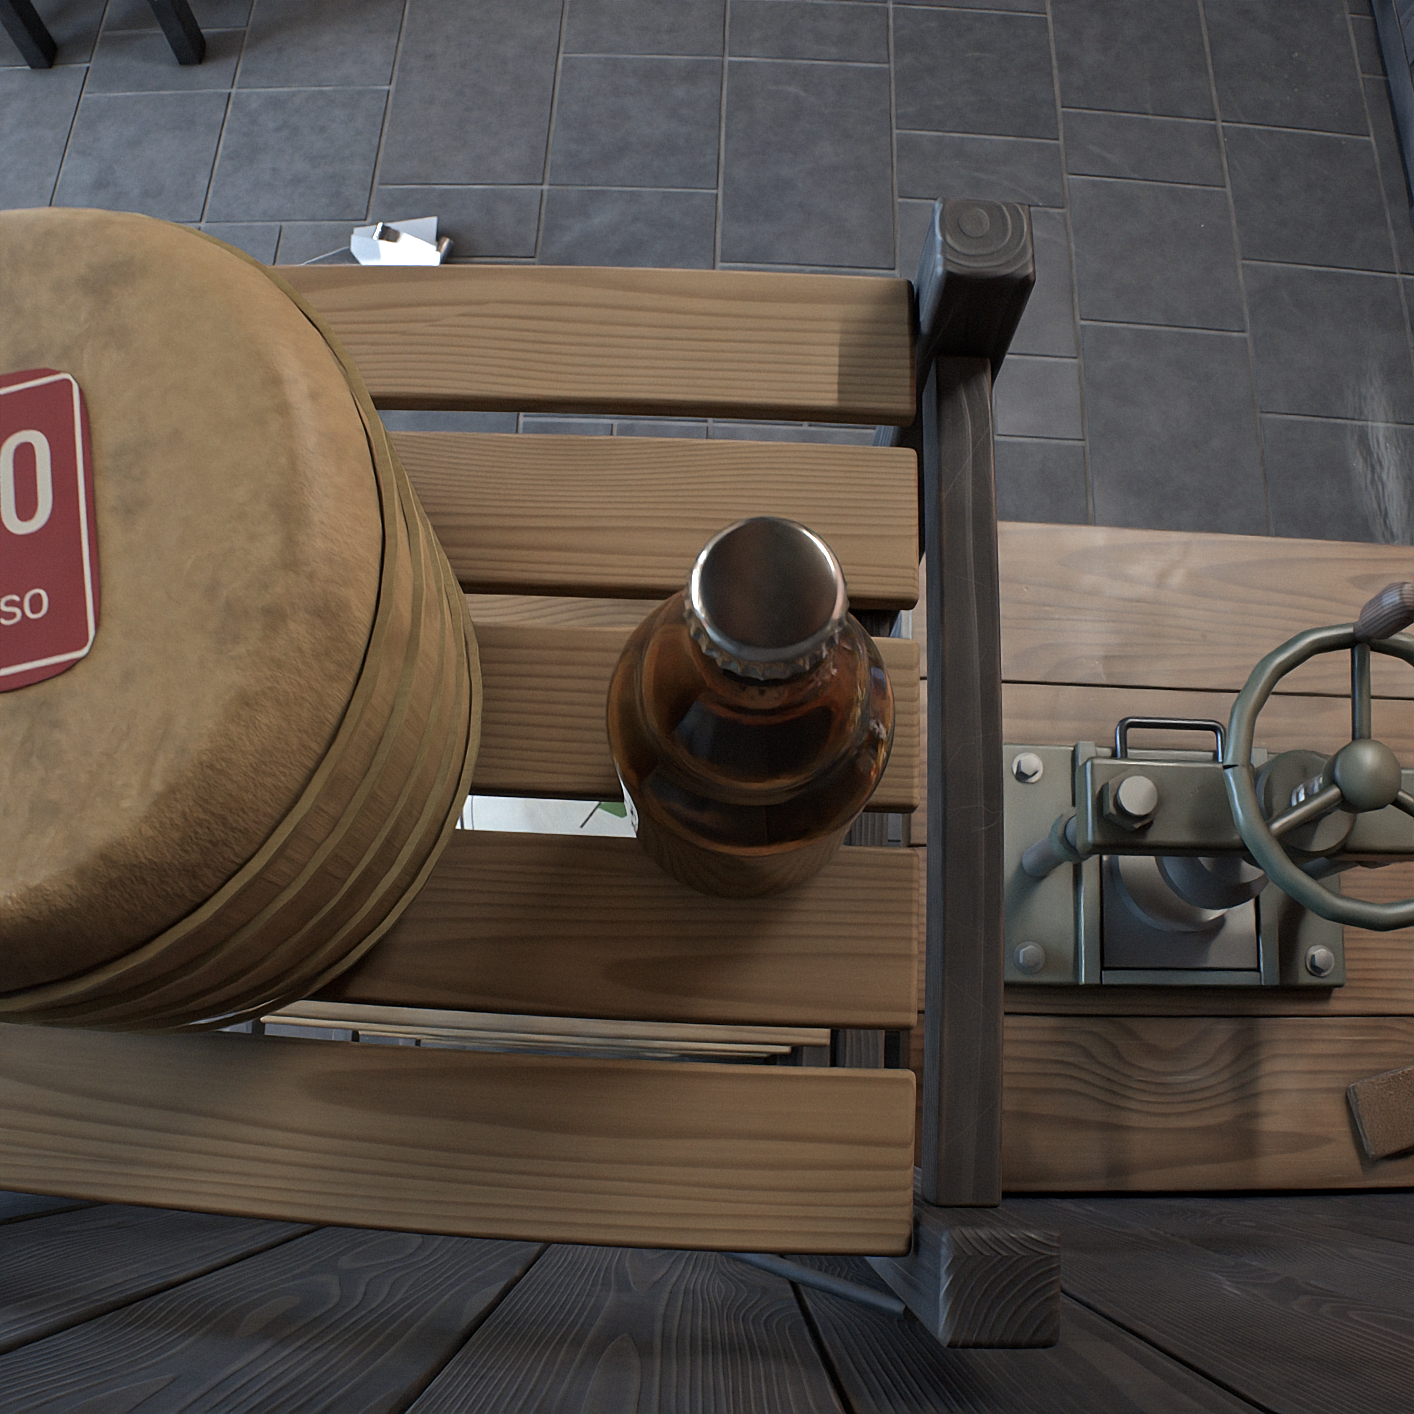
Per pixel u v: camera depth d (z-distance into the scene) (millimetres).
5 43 2341
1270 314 2146
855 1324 493
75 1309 417
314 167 2240
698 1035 713
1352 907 708
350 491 300
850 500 472
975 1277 364
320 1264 565
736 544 263
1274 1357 422
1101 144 2241
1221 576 1166
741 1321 487
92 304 304
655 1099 417
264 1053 421
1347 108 2270
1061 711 1132
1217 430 2085
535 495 474
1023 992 1068
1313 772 825
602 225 2196
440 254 2158
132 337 302
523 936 431
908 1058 1056
